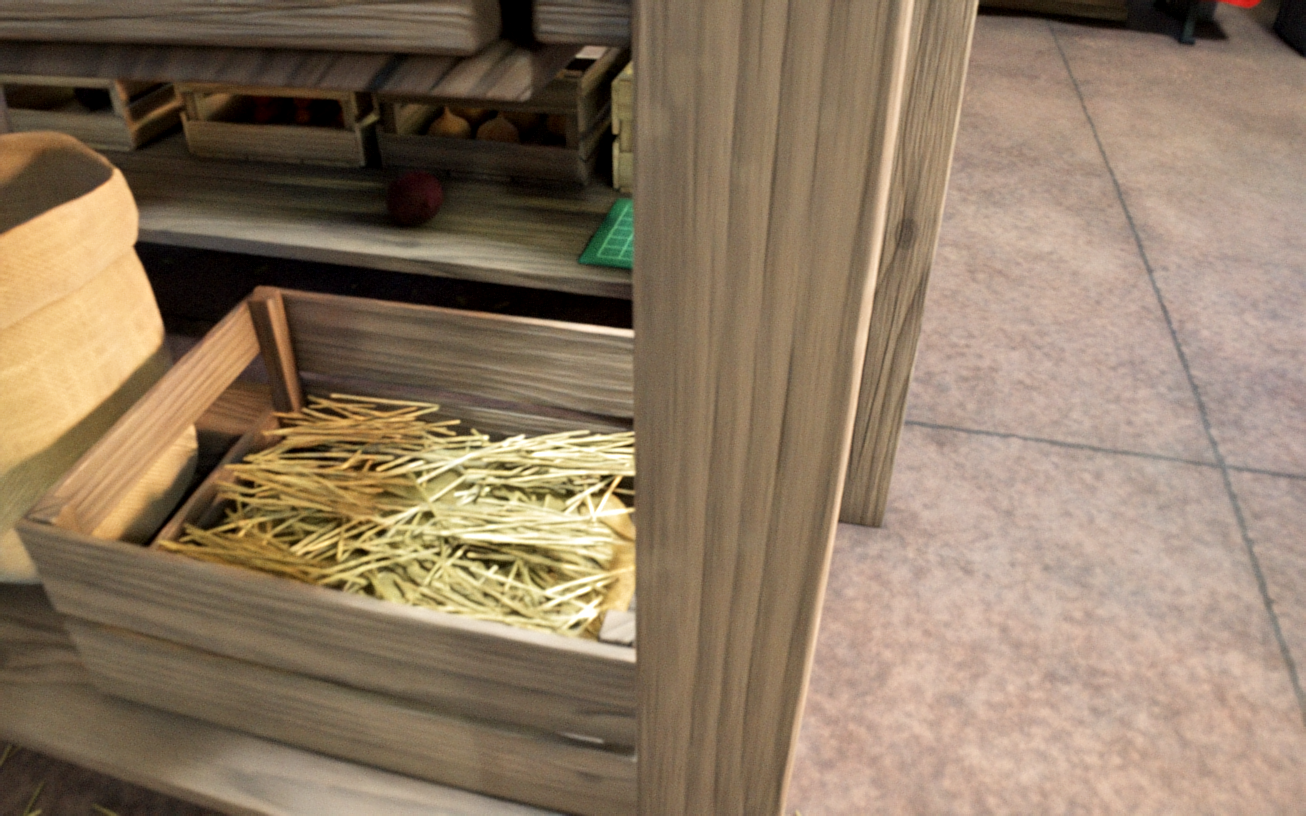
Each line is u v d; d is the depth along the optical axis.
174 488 0.786
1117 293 1.470
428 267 1.153
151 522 0.765
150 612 0.576
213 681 0.605
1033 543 1.033
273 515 0.723
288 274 1.530
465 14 0.193
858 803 0.786
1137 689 0.870
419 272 1.161
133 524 0.743
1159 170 1.870
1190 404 1.234
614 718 0.520
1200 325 1.394
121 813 0.770
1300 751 0.807
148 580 0.556
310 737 0.614
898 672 0.897
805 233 0.210
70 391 0.670
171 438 0.700
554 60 0.230
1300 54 2.574
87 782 0.792
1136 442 1.171
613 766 0.548
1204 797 0.775
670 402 0.245
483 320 0.758
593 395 0.774
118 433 0.641
